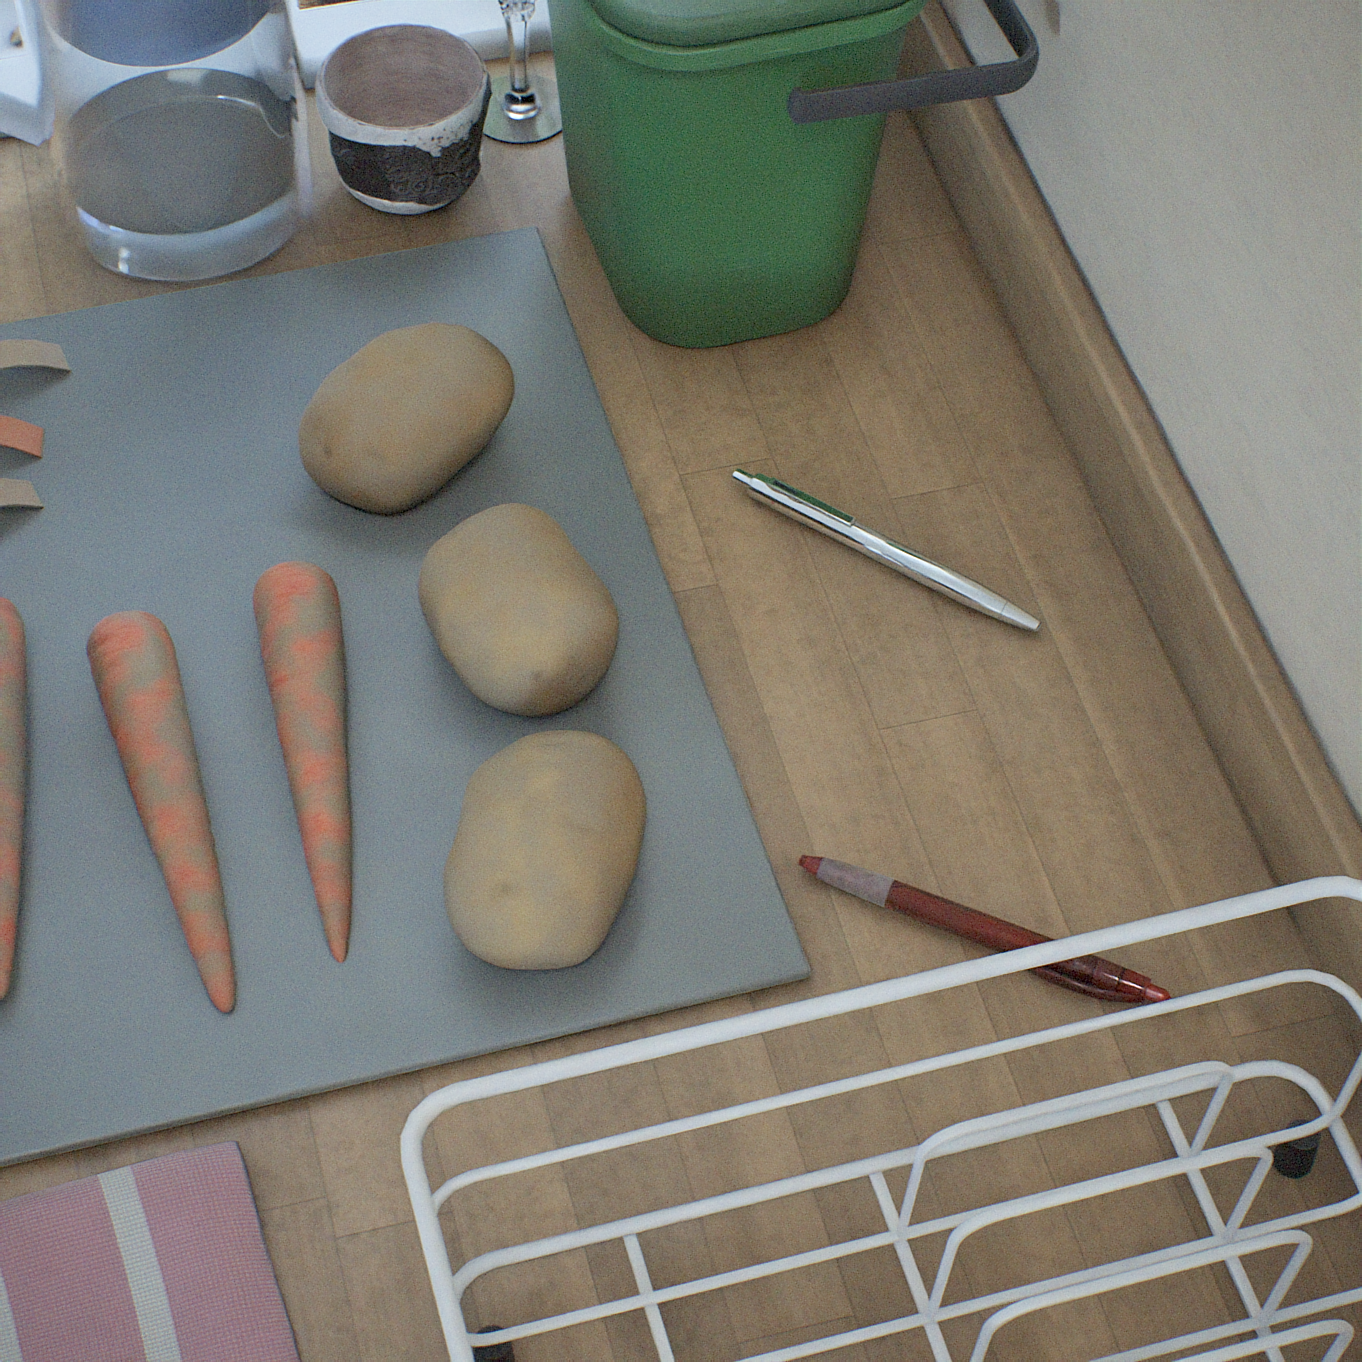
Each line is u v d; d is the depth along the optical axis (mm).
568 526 1116
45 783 1031
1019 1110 849
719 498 1136
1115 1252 928
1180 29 992
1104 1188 834
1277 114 926
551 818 964
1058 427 1164
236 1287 904
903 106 1073
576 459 1138
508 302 1195
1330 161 894
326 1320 908
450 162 1201
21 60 1282
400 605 1088
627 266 1164
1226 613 1025
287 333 1181
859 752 1057
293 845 1016
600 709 1058
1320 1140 956
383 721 1053
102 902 999
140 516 1115
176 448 1138
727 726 1063
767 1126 956
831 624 1095
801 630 1093
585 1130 953
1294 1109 964
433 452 1094
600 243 1201
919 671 1082
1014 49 1102
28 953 985
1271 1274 924
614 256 1176
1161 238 1048
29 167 1253
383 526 1114
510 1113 957
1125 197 1076
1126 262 1089
